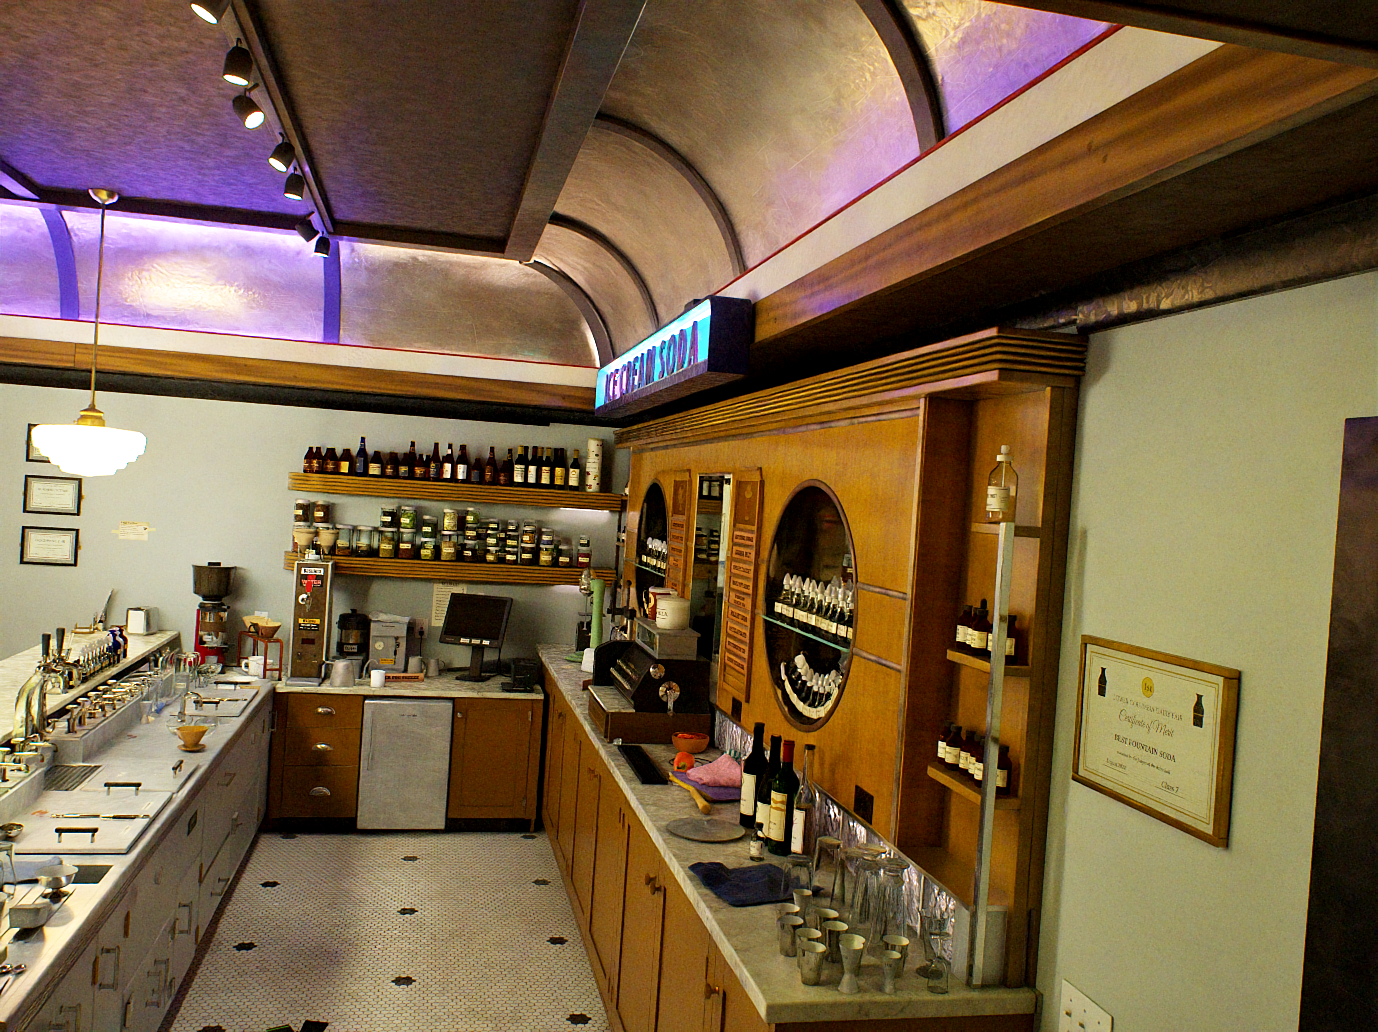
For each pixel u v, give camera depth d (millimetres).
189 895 3979
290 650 6066
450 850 5868
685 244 4359
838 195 2907
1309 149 1382
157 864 3452
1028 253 2019
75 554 6293
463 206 5078
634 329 5761
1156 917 1925
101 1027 2904
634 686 4287
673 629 4371
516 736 6188
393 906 5047
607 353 6500
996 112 1958
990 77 2109
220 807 4511
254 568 6517
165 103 3902
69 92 3852
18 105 4033
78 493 6287
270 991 4142
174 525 6418
